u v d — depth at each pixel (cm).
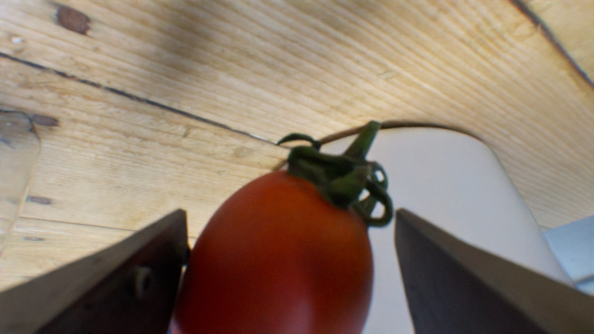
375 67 21.1
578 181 39.3
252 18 17.3
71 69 18.8
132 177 28.5
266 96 22.1
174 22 17.1
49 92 19.9
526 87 24.3
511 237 20.8
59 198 30.0
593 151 33.5
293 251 7.8
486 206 21.8
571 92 25.3
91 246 39.8
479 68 22.1
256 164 28.9
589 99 26.3
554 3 18.6
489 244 19.9
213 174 29.5
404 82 22.5
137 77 19.7
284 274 7.6
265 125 24.6
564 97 25.7
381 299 18.5
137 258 7.0
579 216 50.2
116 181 28.7
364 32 18.8
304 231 8.0
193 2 16.3
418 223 8.6
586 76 24.0
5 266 42.1
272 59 19.7
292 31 18.2
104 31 17.1
